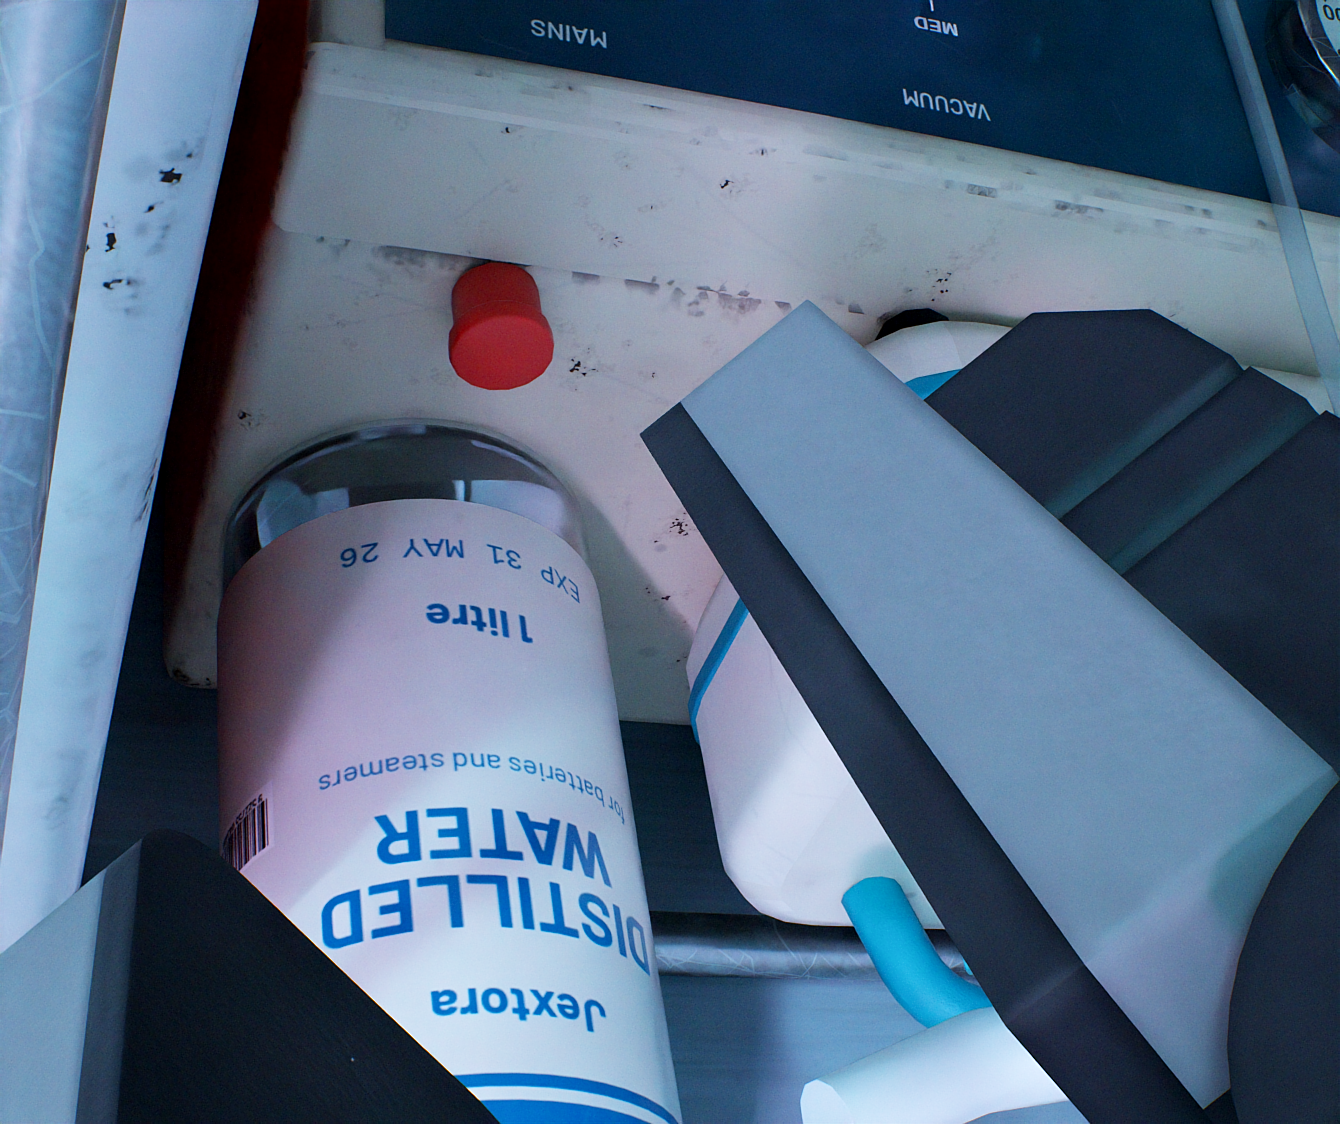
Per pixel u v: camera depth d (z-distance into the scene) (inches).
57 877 11.44
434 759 15.40
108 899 2.45
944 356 16.79
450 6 15.46
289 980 2.63
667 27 16.13
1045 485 2.09
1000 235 17.19
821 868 18.19
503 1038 14.01
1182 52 18.18
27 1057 2.24
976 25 17.37
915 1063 13.92
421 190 15.91
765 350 2.42
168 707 22.34
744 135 16.06
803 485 2.07
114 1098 2.01
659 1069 14.89
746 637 18.35
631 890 15.83
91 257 7.95
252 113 17.64
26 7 5.19
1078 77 17.55
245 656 16.75
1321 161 18.24
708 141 16.00
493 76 15.38
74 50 5.32
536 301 16.57
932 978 17.93
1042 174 16.96
